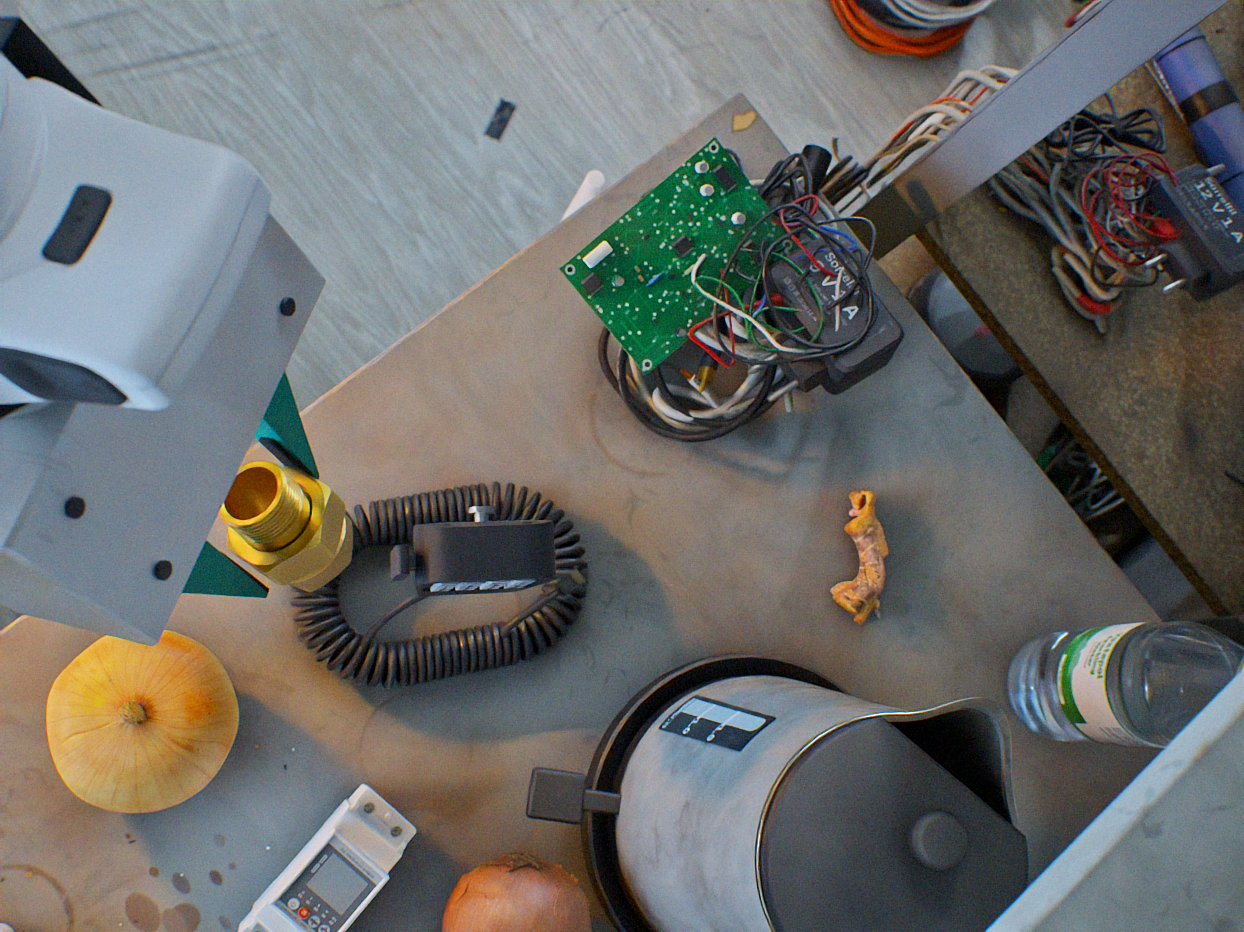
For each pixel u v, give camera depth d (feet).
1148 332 3.144
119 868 2.385
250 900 2.421
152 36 5.630
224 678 2.343
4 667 2.397
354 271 5.652
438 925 2.482
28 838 2.362
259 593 1.649
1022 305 3.086
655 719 2.525
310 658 2.509
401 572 1.939
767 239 2.580
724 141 2.850
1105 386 3.098
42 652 2.414
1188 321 3.171
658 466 2.708
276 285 1.473
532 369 2.685
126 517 1.324
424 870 2.492
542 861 2.400
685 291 2.566
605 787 2.525
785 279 2.560
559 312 2.715
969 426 2.865
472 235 5.784
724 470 2.735
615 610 2.643
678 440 2.675
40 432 1.254
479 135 5.861
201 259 1.092
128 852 2.392
